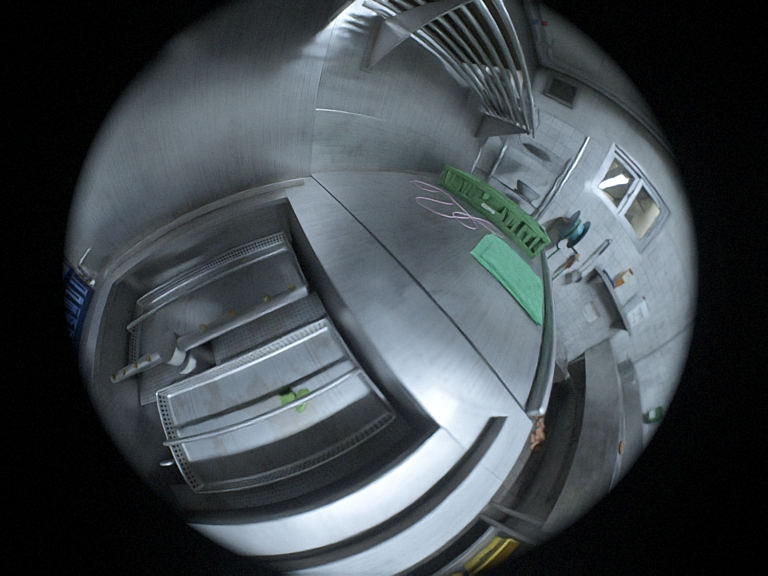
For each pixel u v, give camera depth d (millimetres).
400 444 126
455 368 119
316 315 230
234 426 63
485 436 70
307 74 116
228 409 90
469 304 175
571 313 734
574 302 702
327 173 371
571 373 661
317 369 175
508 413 86
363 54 126
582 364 555
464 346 136
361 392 169
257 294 216
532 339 159
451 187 529
